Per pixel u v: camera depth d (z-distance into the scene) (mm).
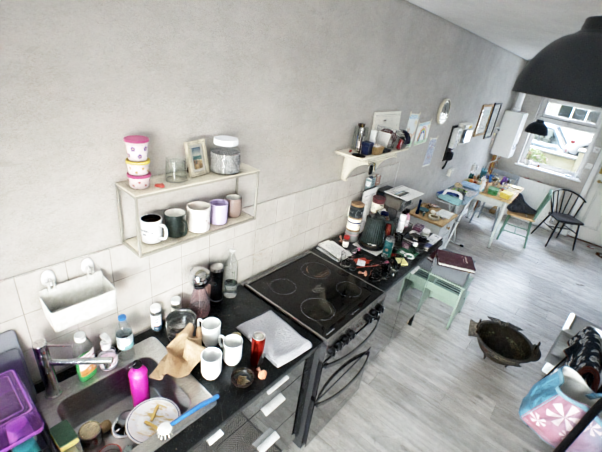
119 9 1080
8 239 1080
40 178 1089
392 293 2421
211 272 1768
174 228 1422
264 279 2094
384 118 2608
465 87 3785
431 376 2787
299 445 2101
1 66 916
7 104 957
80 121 1117
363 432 2286
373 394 2565
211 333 1541
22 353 1202
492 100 4831
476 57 3708
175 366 1433
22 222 1094
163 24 1200
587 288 4379
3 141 981
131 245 1355
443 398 2609
